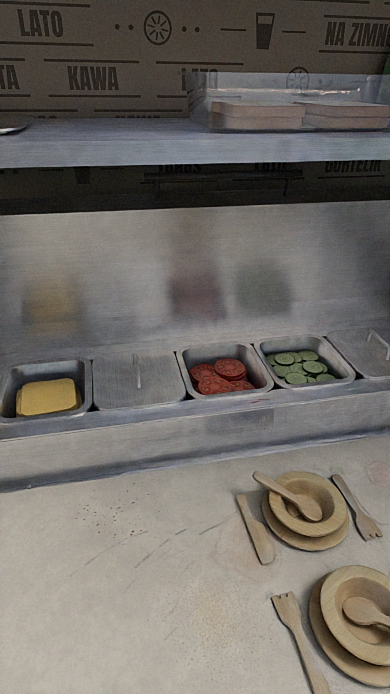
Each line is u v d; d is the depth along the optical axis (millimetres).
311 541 623
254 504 690
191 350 887
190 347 888
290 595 566
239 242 808
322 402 764
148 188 768
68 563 603
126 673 494
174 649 515
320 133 555
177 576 590
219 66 692
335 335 931
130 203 681
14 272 759
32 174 719
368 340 911
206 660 506
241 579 587
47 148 460
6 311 809
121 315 867
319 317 977
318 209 794
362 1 685
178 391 760
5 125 510
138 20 640
